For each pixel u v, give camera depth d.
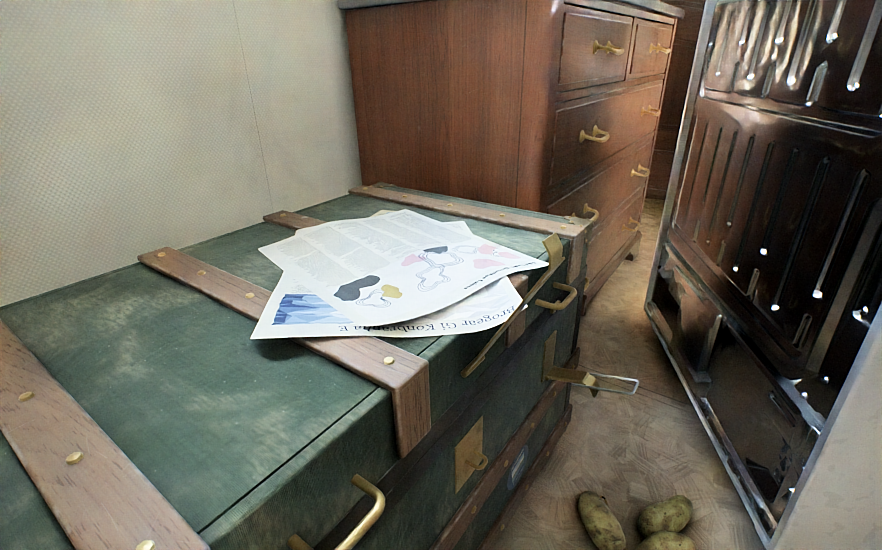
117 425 0.337
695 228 1.015
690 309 0.989
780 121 0.710
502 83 0.793
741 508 0.788
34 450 0.306
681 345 1.029
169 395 0.367
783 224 0.690
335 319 0.452
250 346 0.428
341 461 0.332
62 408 0.343
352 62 0.980
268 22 0.834
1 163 0.586
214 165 0.814
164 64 0.711
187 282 0.539
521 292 0.526
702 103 1.003
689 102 1.083
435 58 0.854
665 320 1.185
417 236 0.669
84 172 0.660
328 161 1.026
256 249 0.649
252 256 0.626
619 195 1.346
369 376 0.374
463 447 0.508
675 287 1.103
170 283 0.554
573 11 0.781
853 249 0.552
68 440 0.313
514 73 0.773
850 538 0.631
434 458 0.456
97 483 0.280
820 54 0.624
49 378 0.376
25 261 0.629
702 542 0.735
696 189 1.014
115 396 0.367
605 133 0.999
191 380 0.384
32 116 0.599
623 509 0.792
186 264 0.584
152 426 0.336
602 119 1.041
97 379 0.388
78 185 0.658
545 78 0.754
